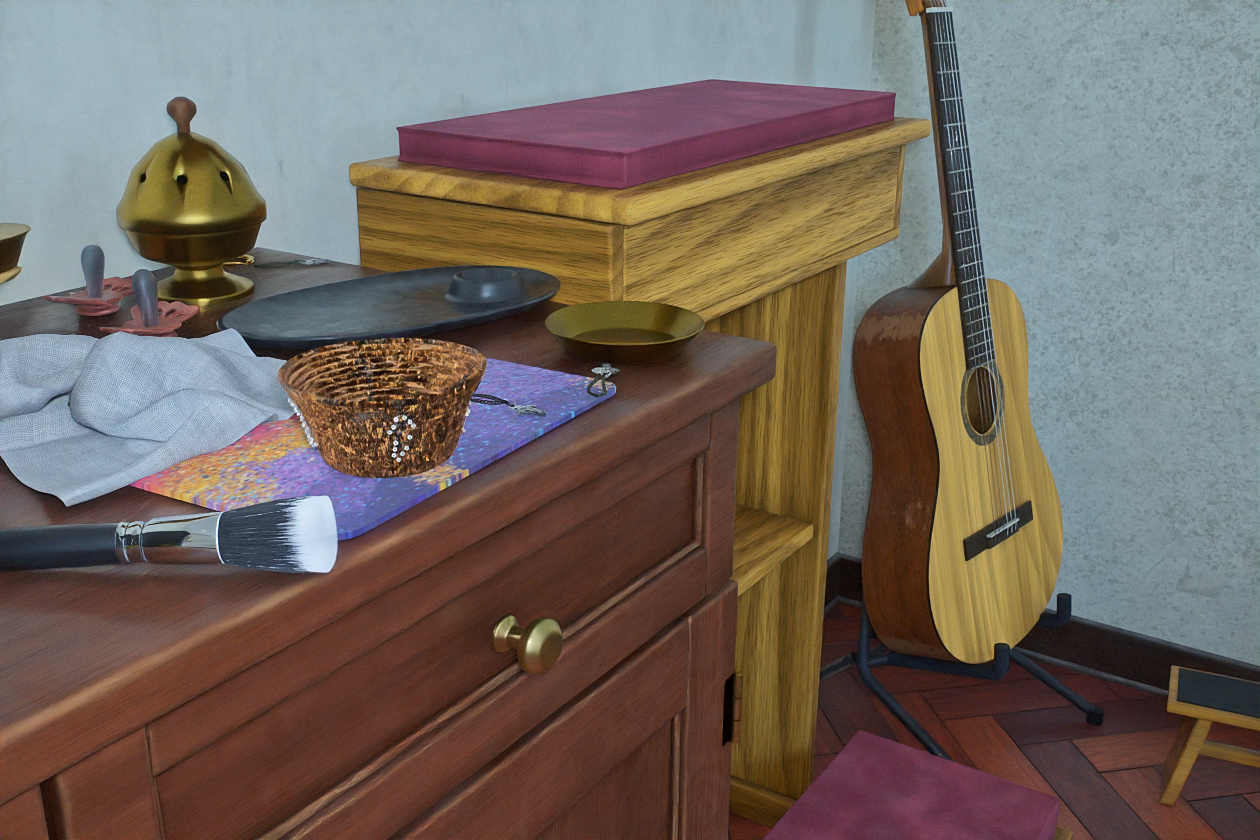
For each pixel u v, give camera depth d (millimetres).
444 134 974
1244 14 1609
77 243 877
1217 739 1799
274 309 795
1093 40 1713
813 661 1507
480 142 958
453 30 1142
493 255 954
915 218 1918
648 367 723
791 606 1500
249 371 661
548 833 702
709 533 772
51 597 465
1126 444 1842
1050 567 1802
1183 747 1632
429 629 580
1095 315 1814
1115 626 1928
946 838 1336
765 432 1452
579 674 679
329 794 539
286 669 497
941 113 1579
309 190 1040
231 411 585
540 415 635
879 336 1597
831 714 1848
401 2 1083
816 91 1268
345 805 542
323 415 542
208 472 566
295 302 811
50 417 608
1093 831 1610
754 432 1460
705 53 1500
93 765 429
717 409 726
